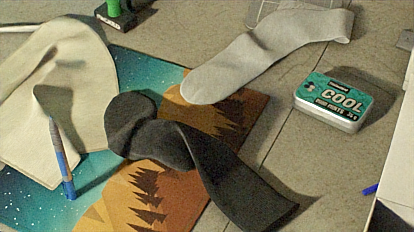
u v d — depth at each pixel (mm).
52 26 970
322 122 850
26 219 754
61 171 732
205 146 775
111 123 840
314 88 861
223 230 745
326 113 835
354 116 828
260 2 1010
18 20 1000
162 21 989
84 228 746
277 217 735
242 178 780
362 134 835
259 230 724
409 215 688
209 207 766
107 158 814
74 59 935
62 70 897
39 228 746
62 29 967
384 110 862
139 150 779
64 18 984
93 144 827
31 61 923
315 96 852
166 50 946
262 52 926
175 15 997
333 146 823
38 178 792
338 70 913
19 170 801
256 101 873
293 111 863
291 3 1003
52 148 817
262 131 842
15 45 961
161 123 769
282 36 956
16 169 804
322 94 854
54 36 964
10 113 868
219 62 922
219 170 777
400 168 669
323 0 1012
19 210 763
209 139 784
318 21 971
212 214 760
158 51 945
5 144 829
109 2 949
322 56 933
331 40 953
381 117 854
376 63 921
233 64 920
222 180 772
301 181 788
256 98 877
